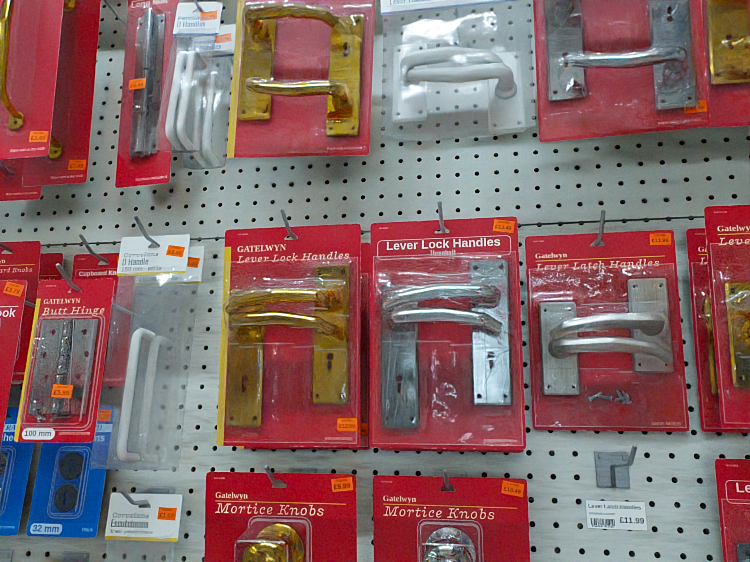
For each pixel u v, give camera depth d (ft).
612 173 2.659
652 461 2.324
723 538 2.143
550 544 2.303
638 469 2.324
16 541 2.640
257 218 2.880
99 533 2.591
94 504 2.509
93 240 2.991
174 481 2.600
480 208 2.713
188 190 2.982
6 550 2.631
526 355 2.506
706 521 2.243
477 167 2.769
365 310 2.579
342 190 2.848
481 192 2.733
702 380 2.328
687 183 2.594
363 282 2.599
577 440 2.386
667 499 2.282
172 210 2.966
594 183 2.660
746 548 2.107
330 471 2.506
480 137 2.808
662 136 2.668
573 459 2.370
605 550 2.269
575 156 2.708
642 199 2.606
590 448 2.371
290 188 2.895
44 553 2.606
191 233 2.915
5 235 3.080
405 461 2.469
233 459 2.584
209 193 2.959
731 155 2.597
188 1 3.304
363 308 2.581
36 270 2.676
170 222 2.950
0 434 2.236
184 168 3.021
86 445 2.585
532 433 2.420
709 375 2.327
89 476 2.546
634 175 2.641
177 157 3.045
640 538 2.261
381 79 2.978
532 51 2.885
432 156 2.821
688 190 2.585
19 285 2.370
